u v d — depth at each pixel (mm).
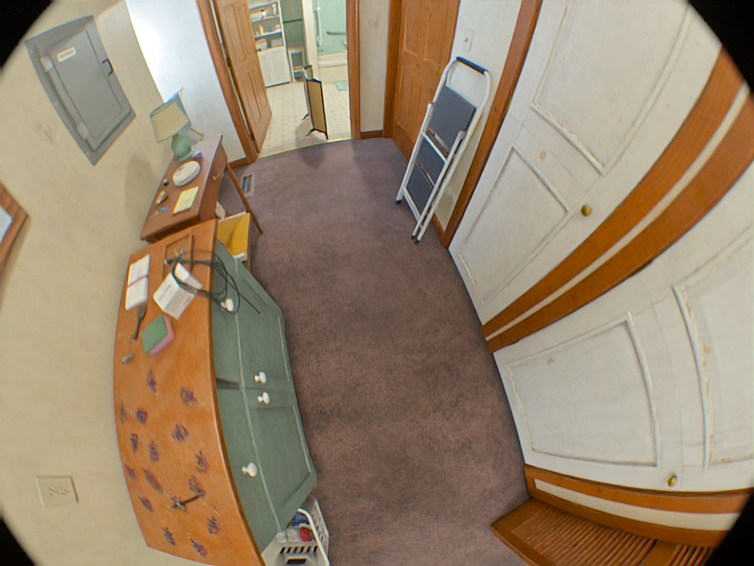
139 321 479
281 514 488
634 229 368
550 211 671
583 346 631
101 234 456
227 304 612
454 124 926
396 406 1168
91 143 330
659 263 310
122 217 562
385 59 1401
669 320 292
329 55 2920
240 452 468
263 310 1001
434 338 1320
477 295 1317
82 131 271
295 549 780
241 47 1236
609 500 369
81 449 215
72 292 327
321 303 1401
